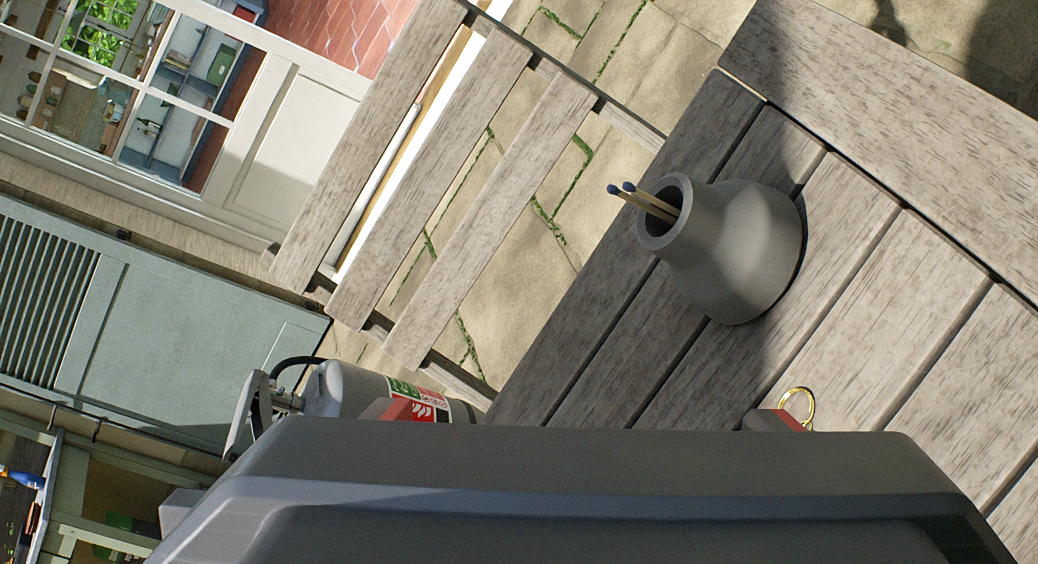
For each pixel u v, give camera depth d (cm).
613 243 67.5
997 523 34.5
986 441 36.6
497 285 242.1
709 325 55.6
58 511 301.0
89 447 339.0
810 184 52.0
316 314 342.4
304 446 11.3
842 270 47.7
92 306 311.7
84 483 323.6
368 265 112.4
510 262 240.5
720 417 52.0
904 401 42.2
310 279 114.5
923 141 45.3
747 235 49.5
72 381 324.5
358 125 106.2
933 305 41.6
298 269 114.2
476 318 245.8
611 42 235.2
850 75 51.8
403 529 9.6
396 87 103.9
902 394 41.8
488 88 102.2
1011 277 38.1
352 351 317.3
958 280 40.7
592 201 216.0
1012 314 37.5
